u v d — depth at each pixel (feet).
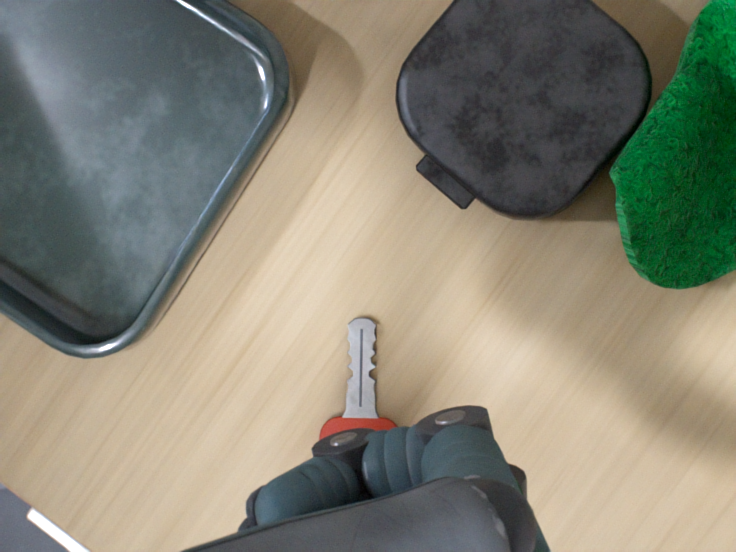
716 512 1.222
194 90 1.264
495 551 0.622
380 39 1.264
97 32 1.275
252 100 1.259
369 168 1.261
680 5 1.240
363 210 1.260
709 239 1.197
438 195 1.254
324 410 1.257
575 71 1.174
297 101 1.269
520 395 1.241
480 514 0.625
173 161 1.264
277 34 1.273
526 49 1.179
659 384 1.230
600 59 1.173
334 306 1.259
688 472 1.225
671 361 1.230
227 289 1.269
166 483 1.268
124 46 1.272
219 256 1.270
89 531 1.273
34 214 1.274
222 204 1.215
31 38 1.280
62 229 1.271
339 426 1.247
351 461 0.770
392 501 0.629
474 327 1.247
